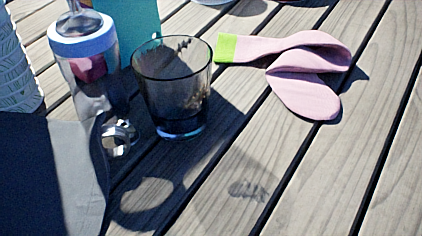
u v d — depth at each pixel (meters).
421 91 0.522
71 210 0.412
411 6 0.682
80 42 0.430
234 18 0.690
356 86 0.536
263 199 0.414
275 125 0.492
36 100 0.542
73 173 0.450
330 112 0.490
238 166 0.448
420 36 0.616
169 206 0.415
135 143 0.483
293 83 0.536
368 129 0.478
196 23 0.684
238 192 0.423
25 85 0.516
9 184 0.443
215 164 0.466
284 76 0.549
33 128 0.503
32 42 0.678
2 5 0.465
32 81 0.534
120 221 0.406
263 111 0.512
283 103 0.521
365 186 0.419
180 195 0.424
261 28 0.673
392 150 0.452
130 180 0.444
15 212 0.414
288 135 0.479
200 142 0.479
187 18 0.700
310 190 0.418
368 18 0.662
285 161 0.450
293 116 0.502
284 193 0.418
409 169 0.431
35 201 0.423
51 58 0.633
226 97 0.537
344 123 0.487
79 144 0.478
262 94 0.538
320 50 0.589
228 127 0.494
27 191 0.432
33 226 0.399
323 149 0.458
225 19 0.690
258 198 0.416
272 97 0.531
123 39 0.577
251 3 0.726
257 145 0.470
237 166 0.448
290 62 0.543
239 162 0.453
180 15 0.709
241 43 0.613
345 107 0.507
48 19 0.727
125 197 0.427
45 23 0.717
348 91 0.529
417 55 0.581
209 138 0.483
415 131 0.471
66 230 0.396
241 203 0.412
